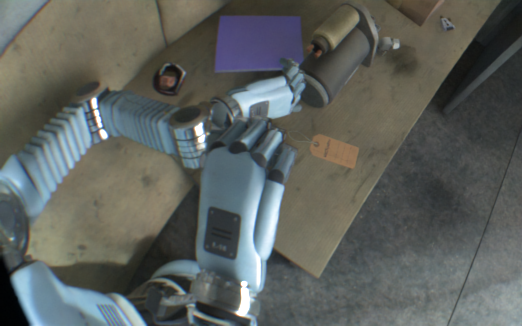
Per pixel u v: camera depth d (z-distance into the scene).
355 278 1.227
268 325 0.873
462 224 1.709
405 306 1.282
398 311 1.249
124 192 0.460
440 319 1.336
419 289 1.370
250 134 0.244
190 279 0.558
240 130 0.253
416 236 1.518
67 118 0.154
